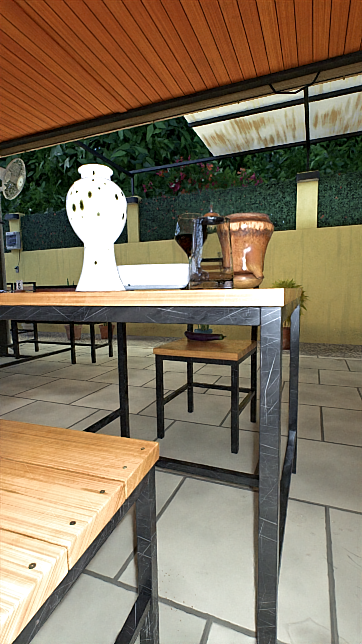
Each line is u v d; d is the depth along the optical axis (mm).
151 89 2556
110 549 923
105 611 745
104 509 419
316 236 4176
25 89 2530
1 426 669
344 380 2560
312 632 692
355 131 3905
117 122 3028
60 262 5744
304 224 4212
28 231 5970
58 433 632
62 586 351
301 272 4288
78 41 2053
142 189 6604
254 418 1778
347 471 1295
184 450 1486
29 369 3100
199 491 1182
